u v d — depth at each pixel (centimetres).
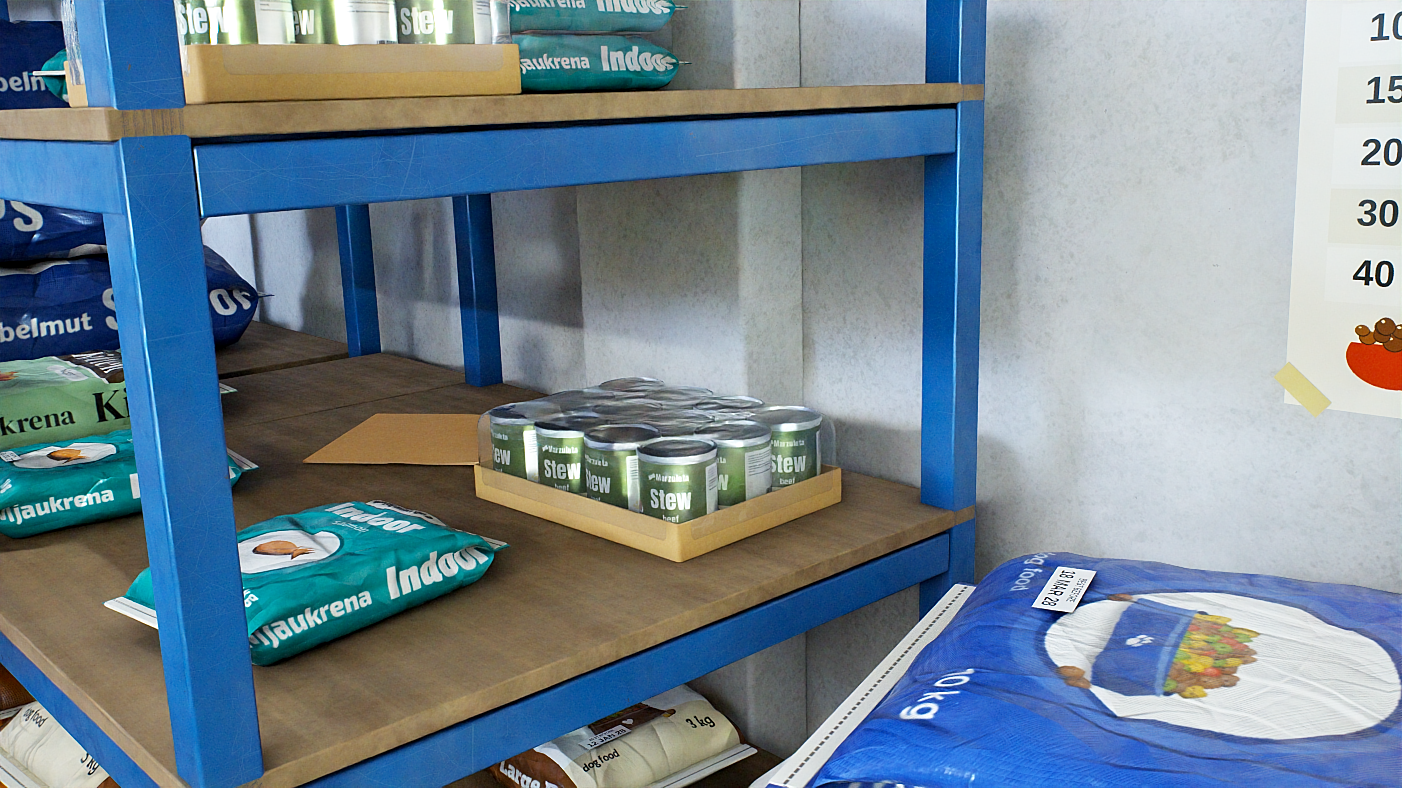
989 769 70.8
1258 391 117.0
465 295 182.5
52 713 100.1
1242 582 90.3
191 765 77.6
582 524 121.7
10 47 187.3
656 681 101.7
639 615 102.1
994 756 71.1
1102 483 130.6
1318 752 68.4
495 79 90.9
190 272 72.0
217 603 76.0
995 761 70.9
